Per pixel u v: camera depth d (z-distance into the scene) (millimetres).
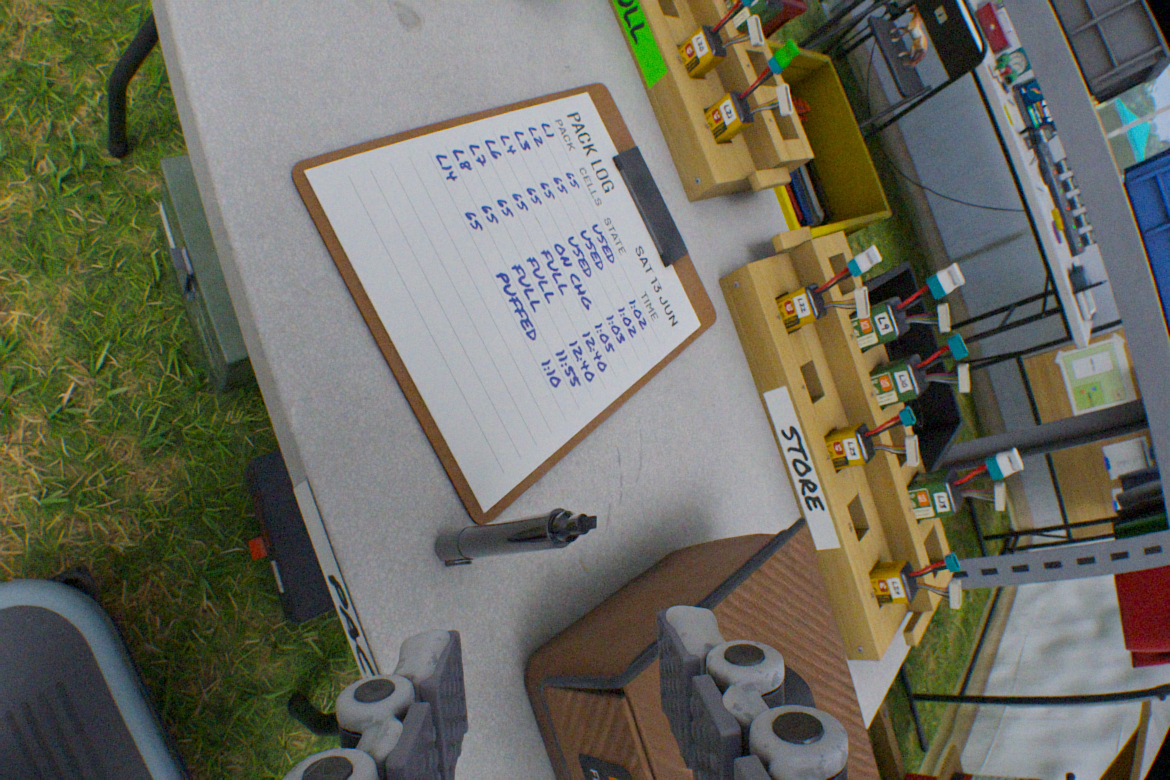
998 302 3032
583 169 487
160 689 789
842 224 889
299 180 335
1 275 768
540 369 410
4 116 800
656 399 483
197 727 806
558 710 304
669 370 501
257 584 907
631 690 263
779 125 639
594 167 496
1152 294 496
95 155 873
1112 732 1665
